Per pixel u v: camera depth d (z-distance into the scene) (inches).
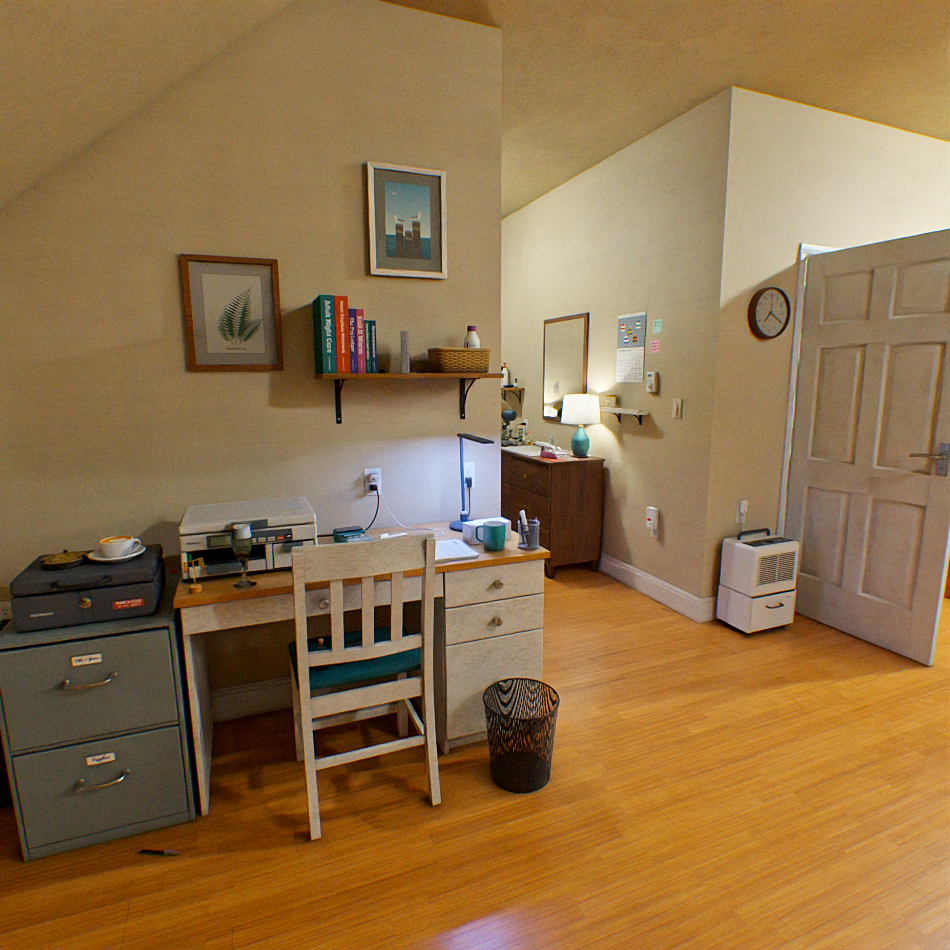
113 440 81.95
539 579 85.39
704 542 127.40
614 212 148.63
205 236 82.24
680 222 127.25
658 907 60.12
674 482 135.02
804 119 119.47
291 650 79.11
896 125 128.51
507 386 204.62
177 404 84.31
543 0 85.90
